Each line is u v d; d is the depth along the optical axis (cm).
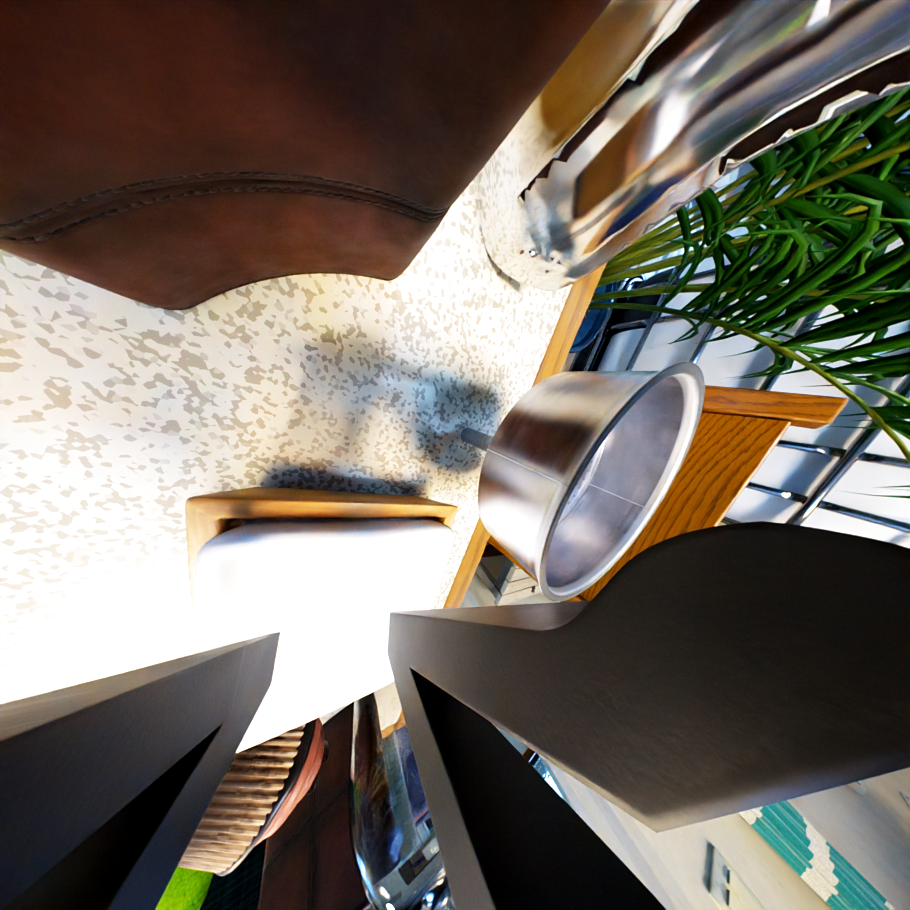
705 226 31.5
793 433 61.9
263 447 9.0
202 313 6.8
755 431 23.5
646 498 8.8
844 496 55.0
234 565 6.2
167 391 7.1
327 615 11.5
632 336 97.7
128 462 7.3
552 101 6.2
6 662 7.7
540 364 15.1
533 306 12.8
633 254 48.9
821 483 56.2
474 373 12.6
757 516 67.9
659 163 5.8
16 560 6.9
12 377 5.7
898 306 21.5
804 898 47.7
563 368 118.2
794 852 49.7
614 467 9.8
